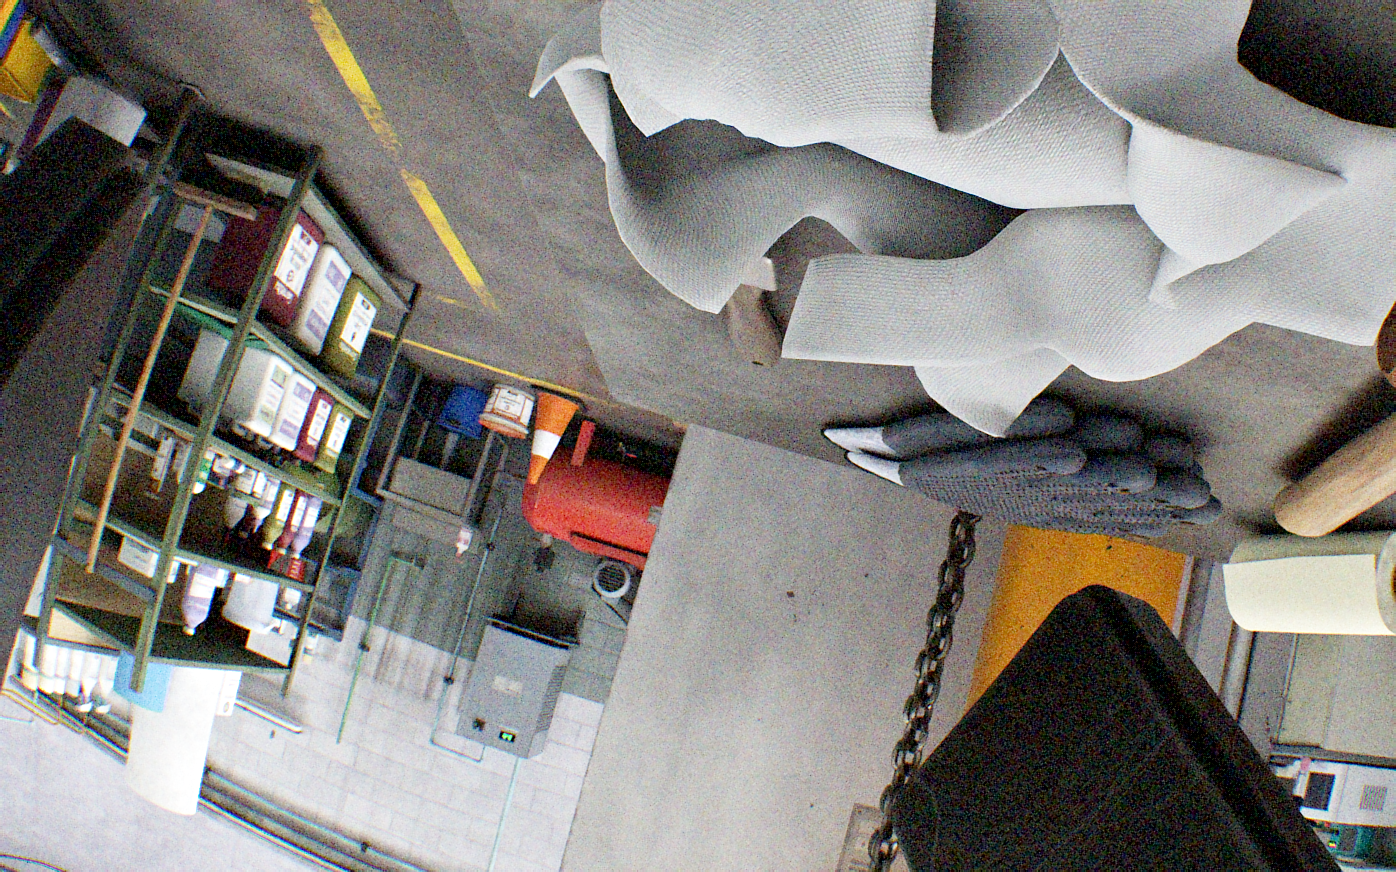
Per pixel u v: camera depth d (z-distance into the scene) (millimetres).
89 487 2842
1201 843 70
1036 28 188
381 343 5583
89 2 2583
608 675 6001
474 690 5411
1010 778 88
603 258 528
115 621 2856
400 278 4336
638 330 630
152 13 2558
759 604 1250
